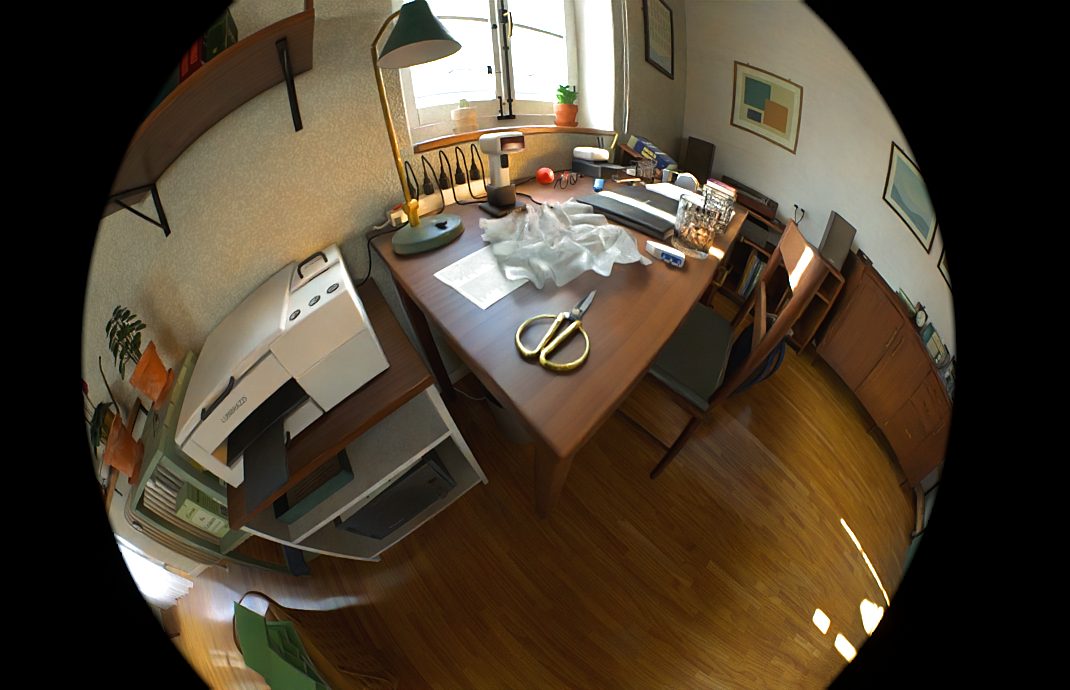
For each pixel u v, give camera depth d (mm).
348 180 449
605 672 371
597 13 443
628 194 541
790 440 742
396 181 540
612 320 266
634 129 972
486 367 236
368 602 534
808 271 203
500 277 331
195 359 266
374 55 188
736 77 592
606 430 953
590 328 260
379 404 357
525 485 842
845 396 751
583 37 596
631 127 950
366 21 175
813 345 1101
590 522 736
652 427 936
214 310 310
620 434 935
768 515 573
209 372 195
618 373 221
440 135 687
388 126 298
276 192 327
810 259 200
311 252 479
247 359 207
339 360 323
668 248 345
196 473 166
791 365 1023
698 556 576
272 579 468
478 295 308
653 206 482
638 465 845
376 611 516
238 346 224
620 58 618
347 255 560
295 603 437
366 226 556
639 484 798
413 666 392
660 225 400
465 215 521
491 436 974
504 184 475
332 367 319
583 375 223
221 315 334
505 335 261
